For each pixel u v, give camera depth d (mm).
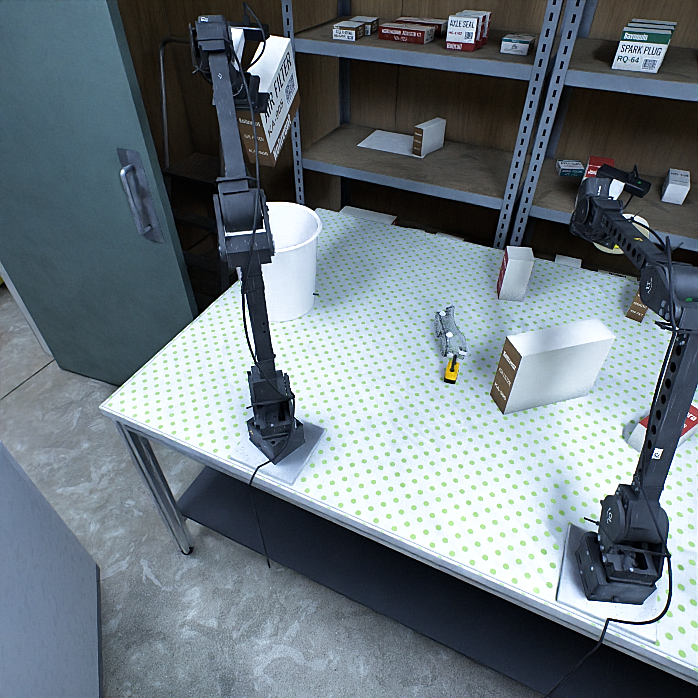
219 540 1821
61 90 1389
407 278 1651
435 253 1764
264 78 1215
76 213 1692
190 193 2932
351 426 1198
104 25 1220
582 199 1138
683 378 735
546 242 2255
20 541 1144
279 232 1537
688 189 1688
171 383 1302
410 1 1913
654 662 883
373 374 1326
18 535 1142
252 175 2776
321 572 1505
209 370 1337
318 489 1072
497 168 1950
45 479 2008
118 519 1881
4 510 1108
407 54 1609
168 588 1696
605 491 1069
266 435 1067
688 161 1827
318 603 1660
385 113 2224
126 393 1276
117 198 1579
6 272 2178
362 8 2003
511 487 1076
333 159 2014
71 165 1558
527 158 2022
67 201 1670
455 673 1512
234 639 1581
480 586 985
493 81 1953
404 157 2029
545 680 1300
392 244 1808
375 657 1544
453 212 2369
